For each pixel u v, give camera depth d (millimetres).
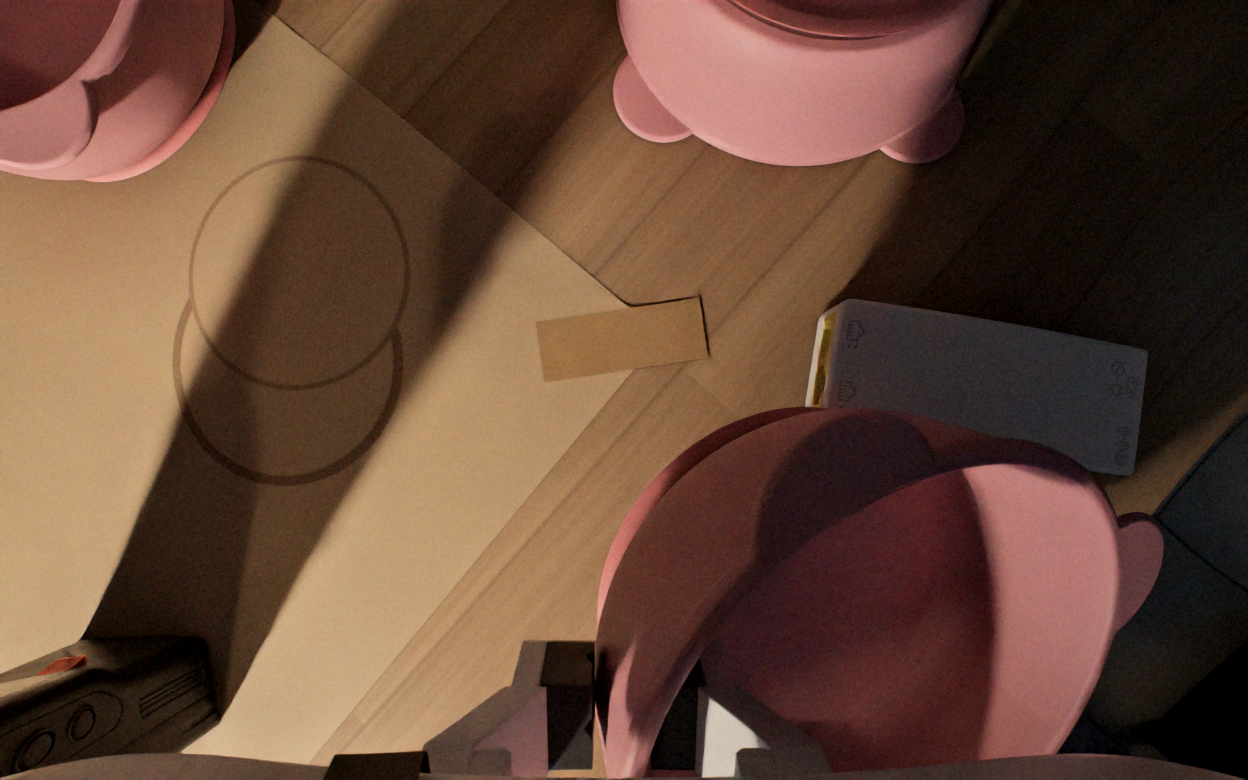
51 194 226
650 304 215
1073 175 211
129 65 176
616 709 116
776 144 204
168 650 200
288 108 223
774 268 214
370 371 218
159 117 198
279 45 224
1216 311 207
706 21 173
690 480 134
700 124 209
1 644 221
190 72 199
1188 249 208
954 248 212
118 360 223
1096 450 183
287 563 217
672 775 161
